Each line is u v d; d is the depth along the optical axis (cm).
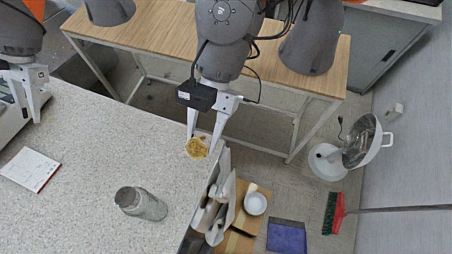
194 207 62.8
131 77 201.5
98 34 102.5
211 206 78.0
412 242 98.2
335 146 167.2
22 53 49.6
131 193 41.8
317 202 150.8
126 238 59.2
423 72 133.6
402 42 141.3
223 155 72.0
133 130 74.0
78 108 78.2
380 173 139.0
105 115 76.8
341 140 171.6
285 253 136.9
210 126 178.0
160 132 73.6
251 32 38.7
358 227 141.4
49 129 74.4
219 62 41.5
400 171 121.7
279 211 148.5
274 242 139.7
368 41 148.9
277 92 192.6
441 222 88.5
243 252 125.4
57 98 80.2
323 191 154.1
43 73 53.4
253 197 126.7
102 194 64.5
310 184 156.4
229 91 47.4
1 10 43.4
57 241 59.0
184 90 39.0
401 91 149.1
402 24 132.7
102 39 101.6
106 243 58.7
